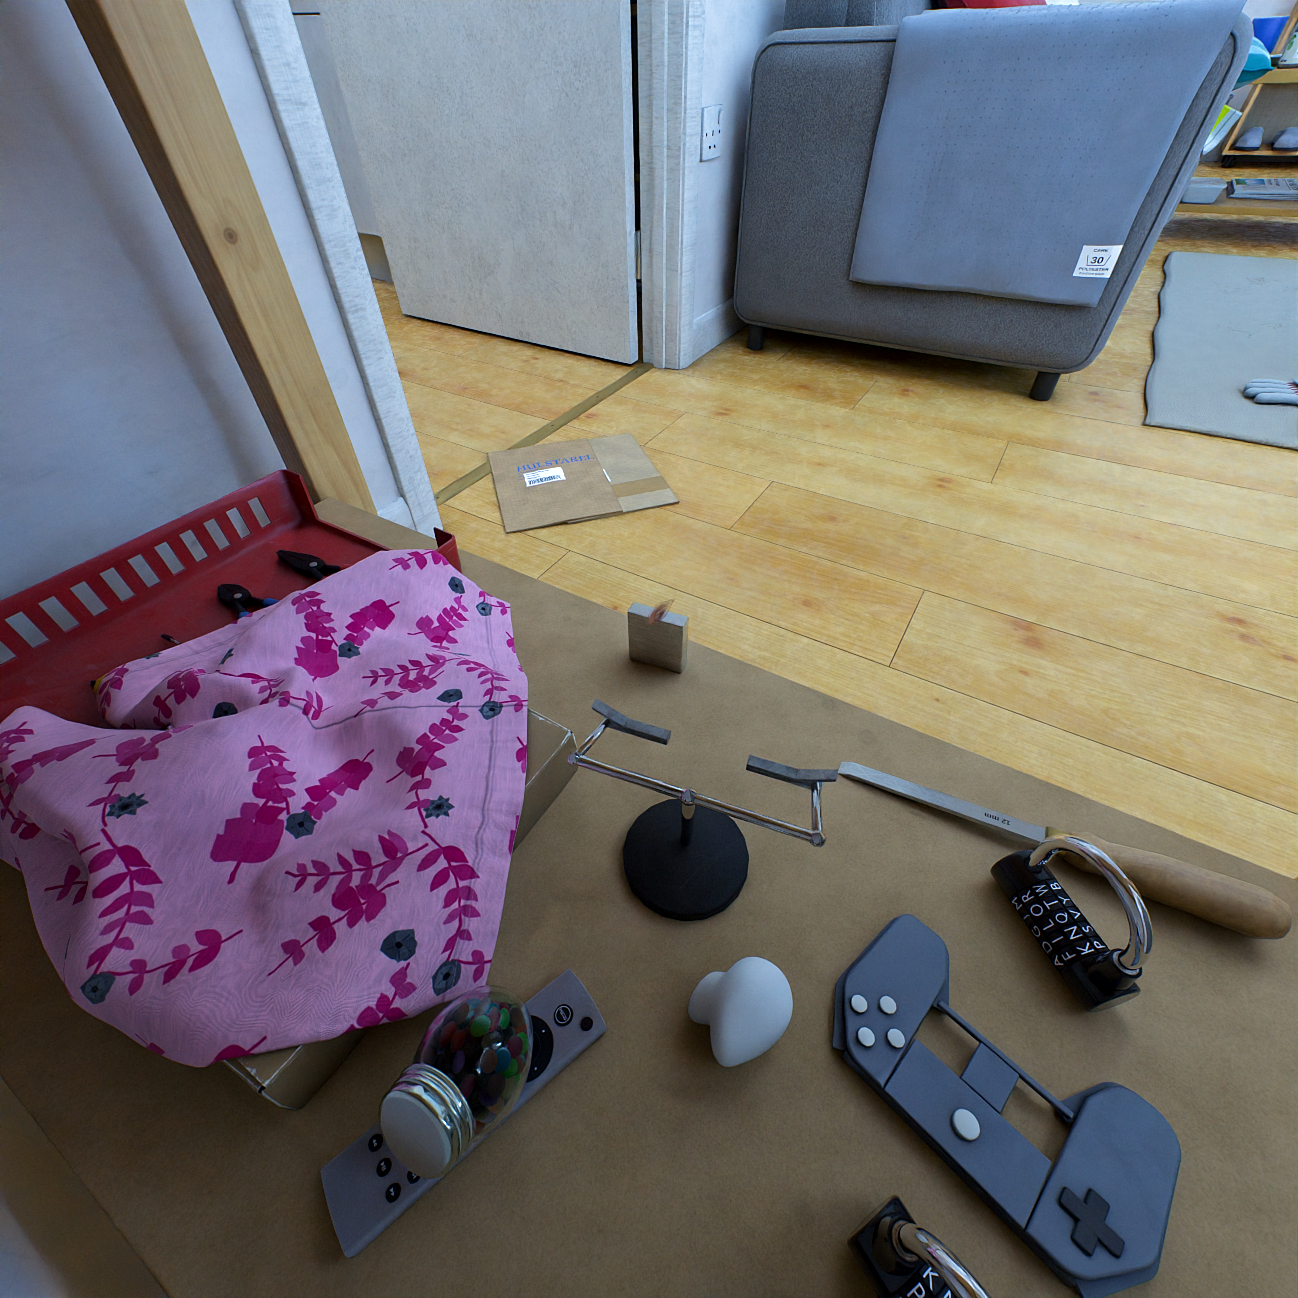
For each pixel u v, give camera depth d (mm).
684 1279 282
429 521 1050
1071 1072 334
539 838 433
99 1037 354
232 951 331
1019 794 453
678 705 517
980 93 1150
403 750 413
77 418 631
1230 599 930
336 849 357
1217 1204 299
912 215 1302
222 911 347
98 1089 337
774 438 1327
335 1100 330
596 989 364
